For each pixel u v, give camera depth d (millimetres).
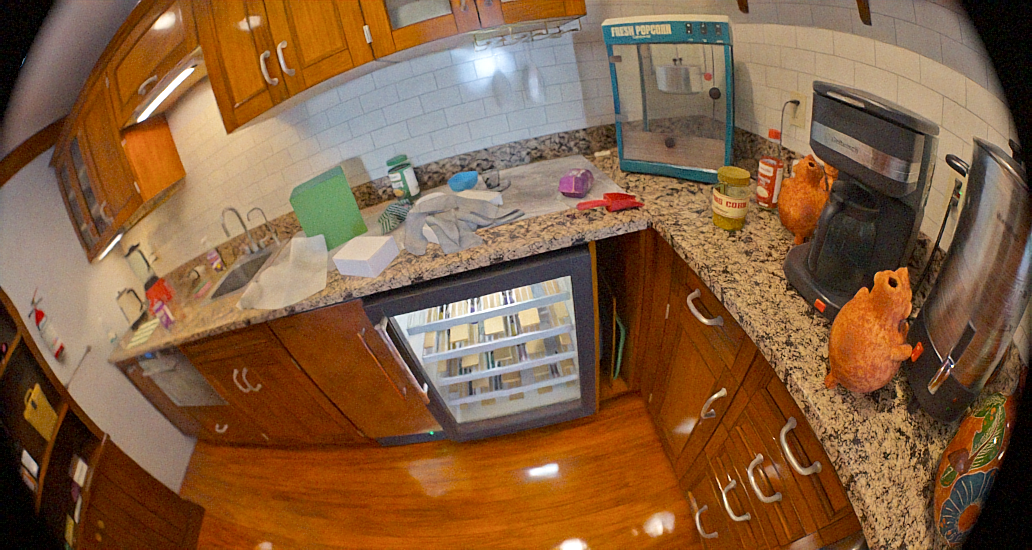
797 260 458
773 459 409
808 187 481
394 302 796
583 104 1152
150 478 715
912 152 160
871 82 338
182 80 670
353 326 885
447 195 898
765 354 405
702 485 726
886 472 153
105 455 474
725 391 589
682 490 935
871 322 223
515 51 1016
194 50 538
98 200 636
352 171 1195
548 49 1020
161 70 509
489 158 1232
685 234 668
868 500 147
